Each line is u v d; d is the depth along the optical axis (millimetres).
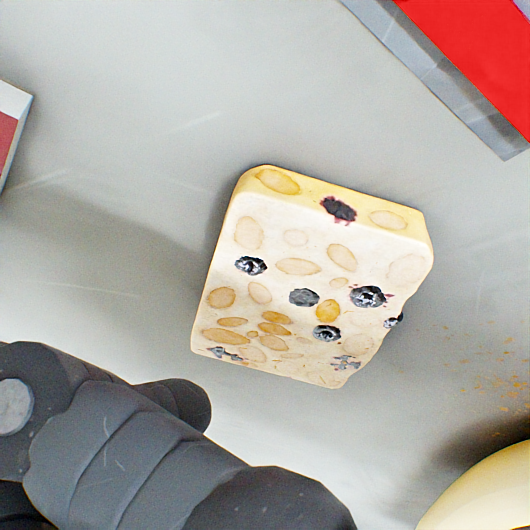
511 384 282
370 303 225
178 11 168
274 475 74
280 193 197
